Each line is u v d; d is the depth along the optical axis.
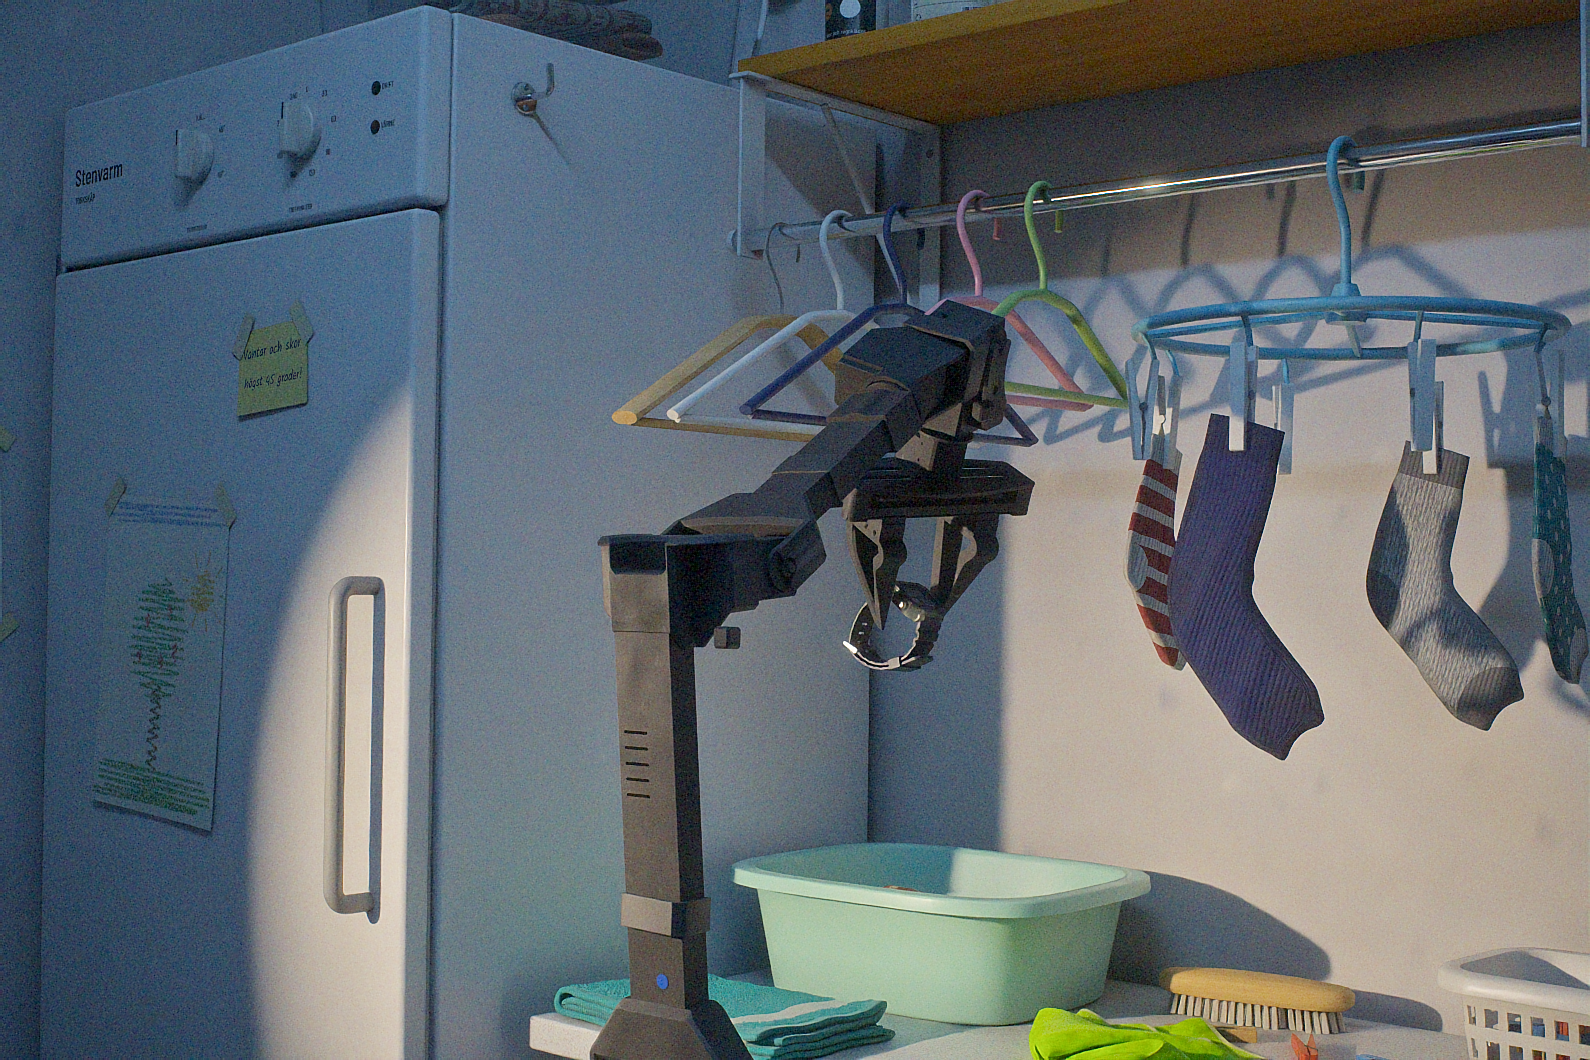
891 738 2.073
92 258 1.990
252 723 1.769
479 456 1.685
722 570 1.086
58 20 2.060
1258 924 1.789
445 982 1.652
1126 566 1.514
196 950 1.819
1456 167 1.688
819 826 2.006
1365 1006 1.718
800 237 1.795
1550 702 1.621
